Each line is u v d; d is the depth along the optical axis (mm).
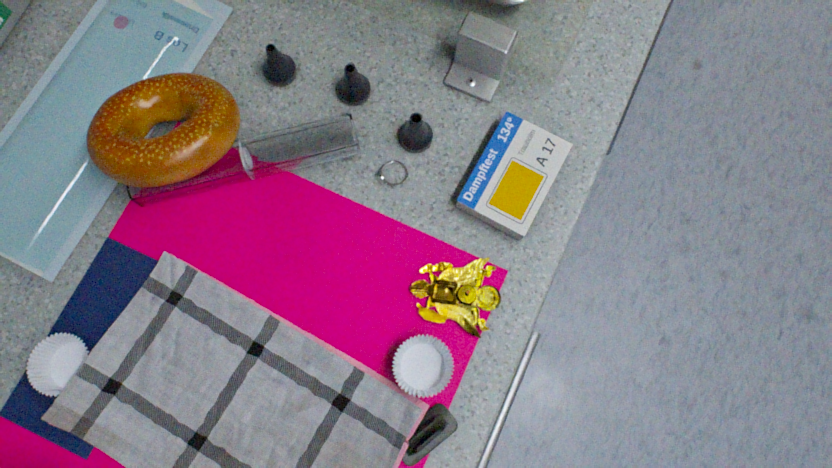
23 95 477
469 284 440
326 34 493
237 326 430
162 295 435
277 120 474
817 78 1483
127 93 433
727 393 1302
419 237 451
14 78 481
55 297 440
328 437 413
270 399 418
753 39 1507
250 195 458
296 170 465
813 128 1451
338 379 422
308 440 412
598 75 486
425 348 431
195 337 428
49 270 443
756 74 1484
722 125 1451
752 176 1421
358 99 470
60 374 425
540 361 1314
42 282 442
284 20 495
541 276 447
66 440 415
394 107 478
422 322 436
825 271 1368
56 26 492
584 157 469
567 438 1277
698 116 1456
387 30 494
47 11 495
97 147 401
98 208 454
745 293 1354
